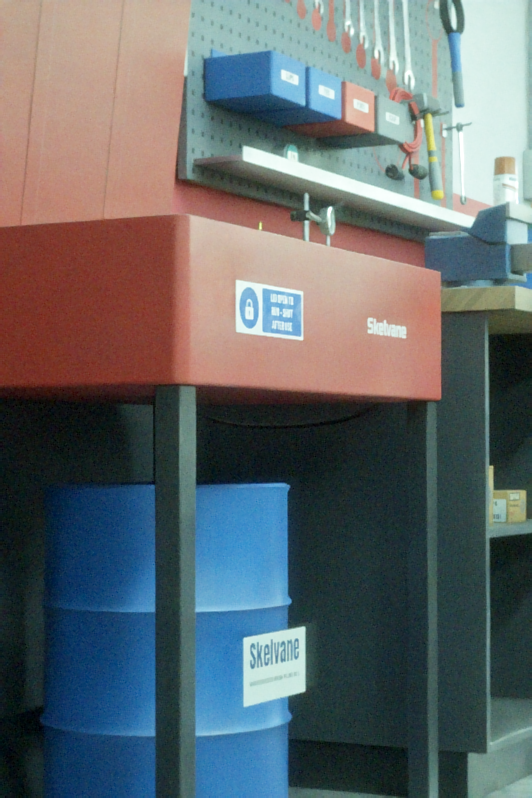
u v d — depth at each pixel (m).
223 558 2.689
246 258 2.491
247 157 3.482
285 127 3.848
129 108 3.229
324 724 3.304
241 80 3.521
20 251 2.461
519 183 5.250
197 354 2.369
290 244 2.609
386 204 4.085
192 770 2.361
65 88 3.051
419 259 4.591
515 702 3.698
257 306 2.516
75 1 3.052
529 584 3.760
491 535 3.273
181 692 2.340
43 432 3.124
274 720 2.755
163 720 2.349
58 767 2.736
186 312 2.350
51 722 2.752
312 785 3.323
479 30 4.986
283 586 2.804
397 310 2.942
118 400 3.040
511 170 4.741
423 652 3.066
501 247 3.379
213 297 2.408
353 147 4.098
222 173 3.624
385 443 3.261
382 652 3.253
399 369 2.946
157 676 2.355
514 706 3.639
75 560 2.714
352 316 2.790
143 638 2.662
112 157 3.194
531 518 3.762
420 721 3.065
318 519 3.320
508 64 5.184
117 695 2.668
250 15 3.739
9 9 2.896
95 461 3.266
